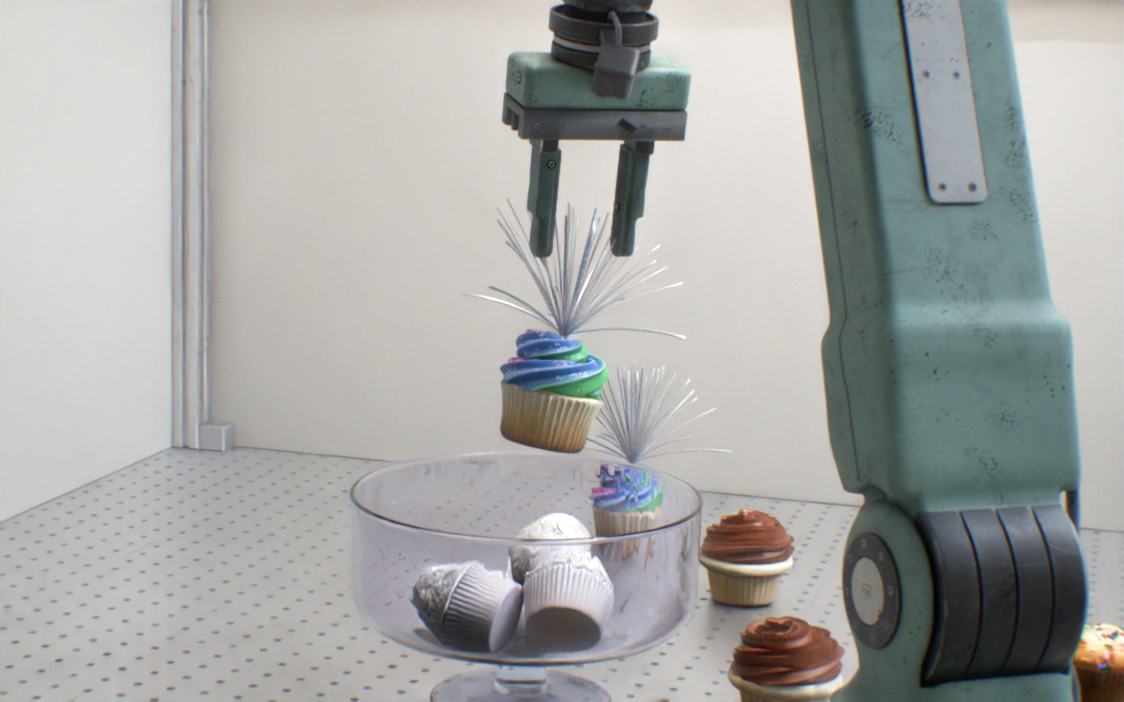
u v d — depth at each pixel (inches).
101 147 76.57
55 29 72.67
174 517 73.02
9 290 71.00
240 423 84.49
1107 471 74.70
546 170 50.94
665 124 50.93
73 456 76.28
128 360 79.96
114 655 57.67
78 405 76.36
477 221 80.18
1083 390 74.50
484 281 80.48
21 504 72.88
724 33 76.25
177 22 81.25
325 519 73.37
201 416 84.05
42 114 72.25
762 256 77.14
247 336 83.79
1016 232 34.66
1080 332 74.21
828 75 35.30
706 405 78.66
